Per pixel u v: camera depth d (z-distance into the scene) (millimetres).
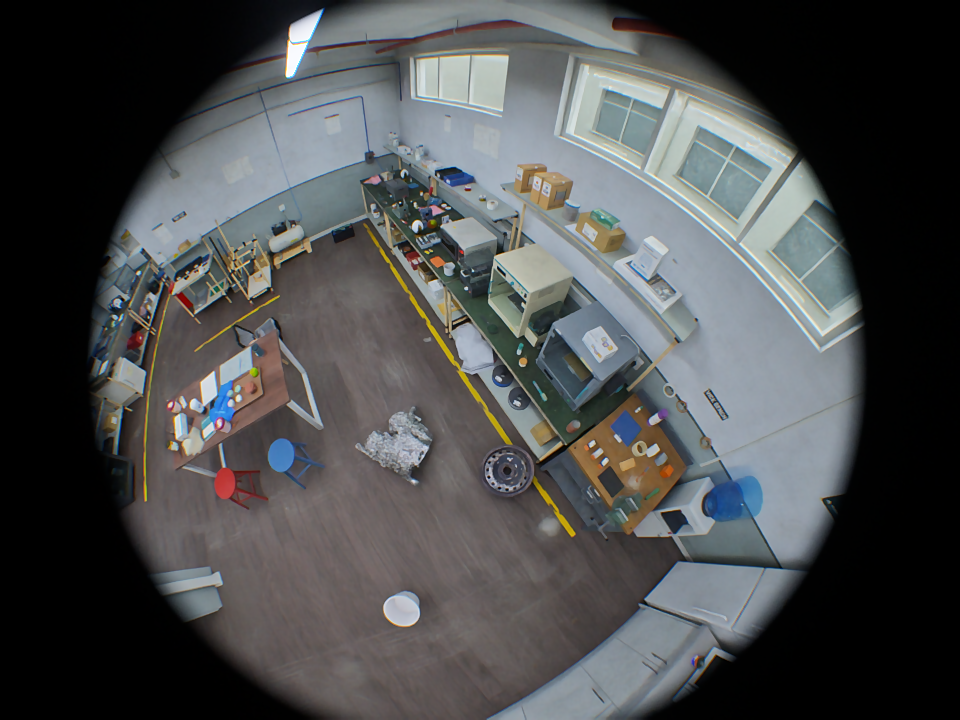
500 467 2245
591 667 1237
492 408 2664
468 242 2246
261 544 1763
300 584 1650
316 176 3048
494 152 1967
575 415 1834
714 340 1181
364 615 1604
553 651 1504
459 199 2805
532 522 2155
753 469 1099
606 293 1825
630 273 1254
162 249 2082
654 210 1160
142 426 2044
